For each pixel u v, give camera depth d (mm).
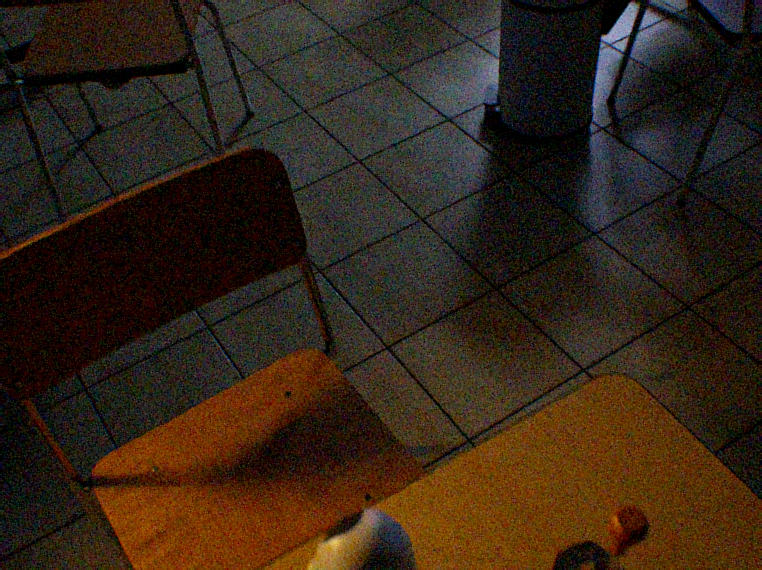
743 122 2341
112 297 1114
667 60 2564
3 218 2331
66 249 1045
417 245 2128
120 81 2737
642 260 2031
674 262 2018
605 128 2374
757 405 1738
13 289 1027
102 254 1076
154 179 2390
